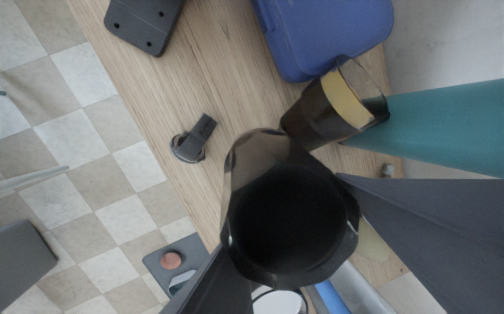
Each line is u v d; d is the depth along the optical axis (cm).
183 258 126.8
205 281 6.6
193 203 27.7
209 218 28.7
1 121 93.7
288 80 24.1
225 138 26.4
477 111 11.8
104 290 122.9
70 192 106.3
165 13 21.1
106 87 97.9
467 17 19.6
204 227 28.9
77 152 102.4
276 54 22.4
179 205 118.5
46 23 88.2
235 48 24.1
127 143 105.5
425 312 47.6
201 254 128.3
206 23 22.9
